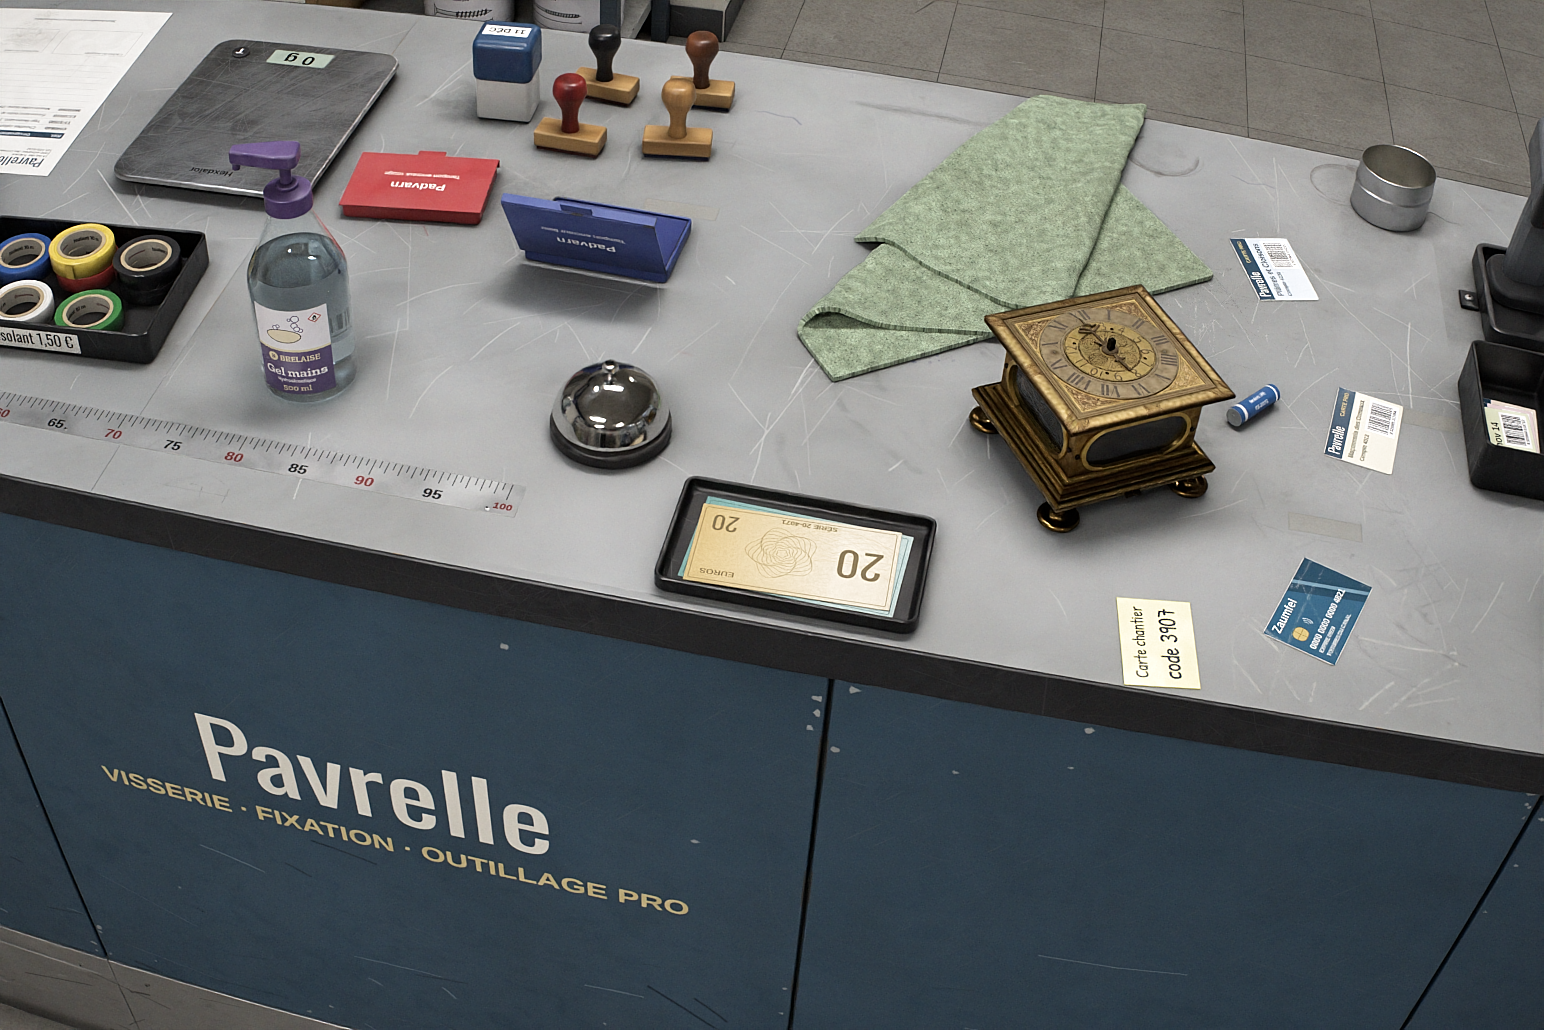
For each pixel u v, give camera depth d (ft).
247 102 5.146
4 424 4.178
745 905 4.687
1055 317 4.171
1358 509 4.218
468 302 4.593
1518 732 3.730
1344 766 3.905
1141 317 4.193
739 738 4.224
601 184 5.000
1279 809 4.042
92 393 4.275
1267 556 4.087
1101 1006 4.716
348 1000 5.523
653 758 4.338
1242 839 4.137
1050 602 3.950
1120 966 4.573
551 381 4.388
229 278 4.626
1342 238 5.040
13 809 5.211
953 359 4.529
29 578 4.391
